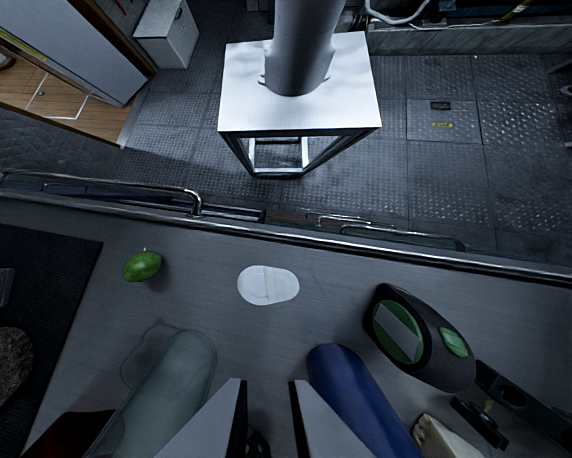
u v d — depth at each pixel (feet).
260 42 1.481
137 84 4.653
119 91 4.390
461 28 3.375
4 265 0.805
